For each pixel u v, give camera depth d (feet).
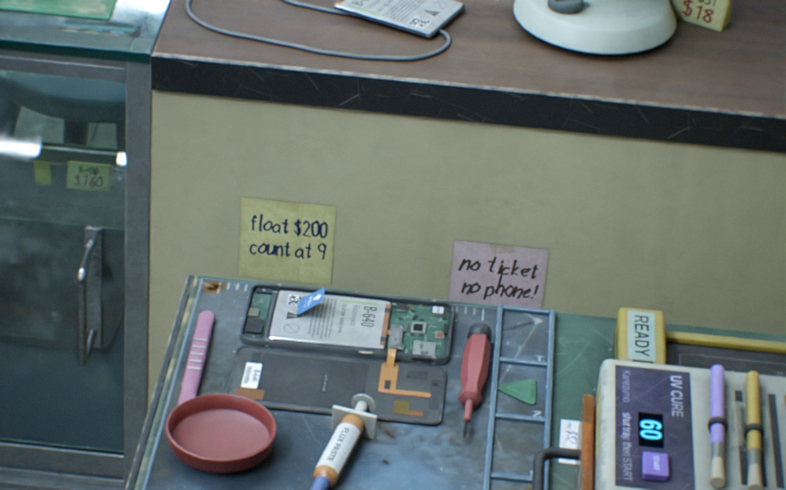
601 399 4.898
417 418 5.313
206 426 5.201
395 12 5.884
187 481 5.073
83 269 5.958
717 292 5.918
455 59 5.740
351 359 5.493
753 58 5.853
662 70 5.764
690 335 5.612
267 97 5.692
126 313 6.114
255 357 5.472
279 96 5.688
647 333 5.500
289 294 5.681
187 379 5.348
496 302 5.991
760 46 5.912
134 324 6.131
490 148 5.741
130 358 6.194
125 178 5.886
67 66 5.715
